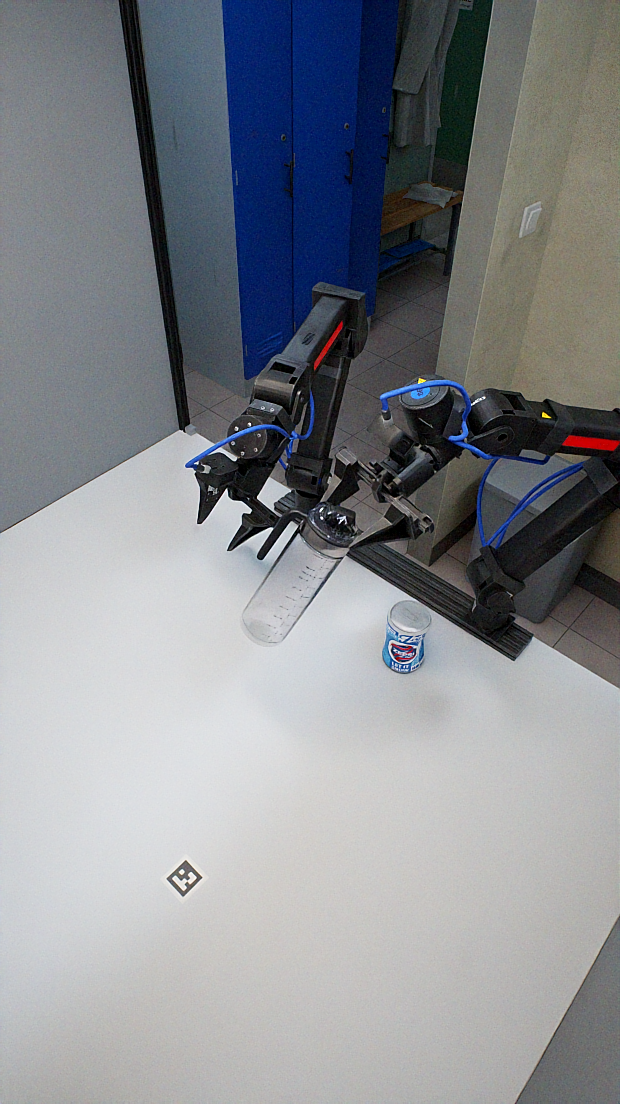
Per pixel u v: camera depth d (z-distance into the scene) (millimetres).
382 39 2628
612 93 1534
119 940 851
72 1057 764
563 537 1023
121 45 1059
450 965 838
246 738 1052
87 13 996
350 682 1125
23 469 1323
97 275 1236
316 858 927
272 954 844
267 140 2478
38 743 1039
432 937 860
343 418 3055
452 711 1090
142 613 1219
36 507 1393
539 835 952
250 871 914
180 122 2496
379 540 856
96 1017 792
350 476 891
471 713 1088
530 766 1025
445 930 866
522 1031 789
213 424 3010
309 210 2791
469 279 1714
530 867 922
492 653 1170
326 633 1194
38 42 967
